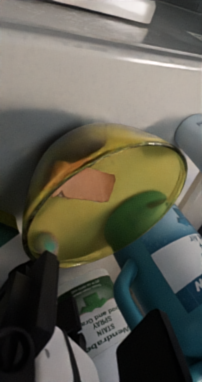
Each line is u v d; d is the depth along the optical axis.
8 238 0.278
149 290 0.321
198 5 1.408
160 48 0.301
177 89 0.305
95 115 0.268
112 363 0.375
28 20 0.221
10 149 0.242
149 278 0.325
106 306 0.435
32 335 0.074
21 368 0.067
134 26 0.355
